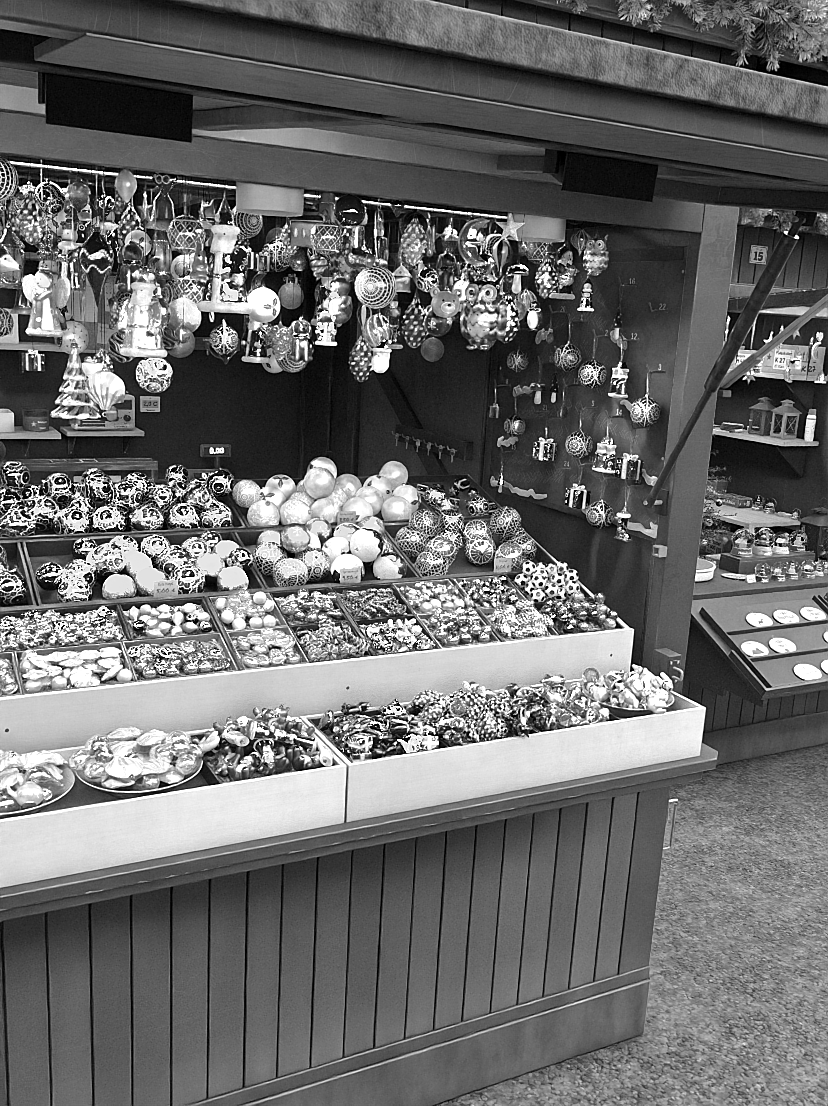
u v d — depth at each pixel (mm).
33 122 1584
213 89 939
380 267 1941
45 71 899
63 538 2273
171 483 2501
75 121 934
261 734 1794
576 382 2716
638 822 2530
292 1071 2222
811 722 4637
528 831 2378
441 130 1066
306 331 2155
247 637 2045
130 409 4020
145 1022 2029
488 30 650
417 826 1886
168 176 1736
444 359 3400
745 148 786
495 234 2425
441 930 2325
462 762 1930
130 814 1648
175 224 1908
